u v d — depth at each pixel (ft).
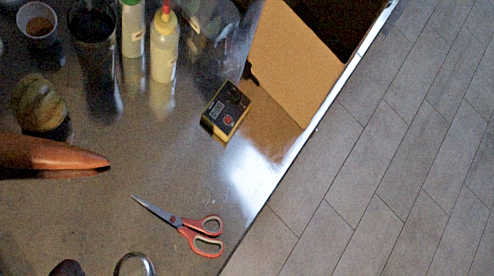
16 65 2.880
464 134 8.087
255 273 5.920
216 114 3.180
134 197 2.853
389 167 7.258
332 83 2.956
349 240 6.576
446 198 7.464
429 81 8.211
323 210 6.580
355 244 6.584
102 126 2.948
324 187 6.712
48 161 2.645
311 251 6.303
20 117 2.600
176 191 2.982
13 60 2.884
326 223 6.529
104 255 2.700
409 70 8.123
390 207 7.013
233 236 3.020
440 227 7.228
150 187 2.930
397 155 7.395
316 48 2.843
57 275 2.409
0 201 2.598
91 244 2.695
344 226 6.617
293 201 6.456
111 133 2.954
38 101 2.580
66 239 2.656
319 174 6.755
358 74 7.666
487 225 7.586
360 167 7.059
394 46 8.186
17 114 2.602
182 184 3.012
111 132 2.957
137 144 2.992
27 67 2.901
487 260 7.345
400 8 6.586
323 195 6.662
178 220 2.898
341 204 6.720
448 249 7.142
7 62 2.866
